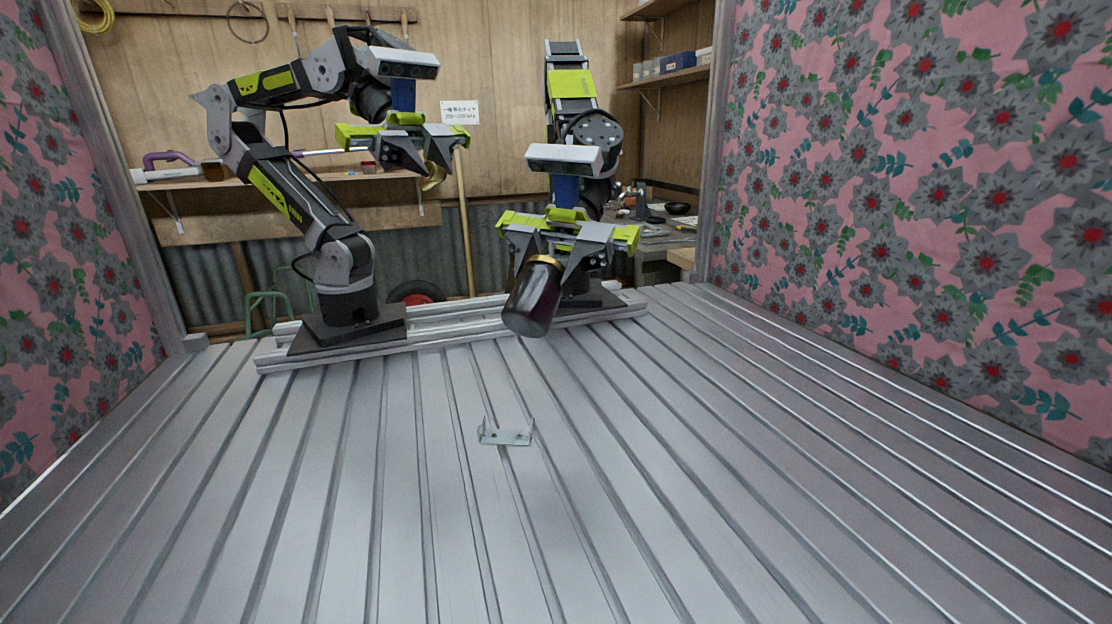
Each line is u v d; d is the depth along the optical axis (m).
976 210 0.583
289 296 2.677
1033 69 0.513
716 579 0.405
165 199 2.275
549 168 0.545
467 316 0.965
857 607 0.366
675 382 0.714
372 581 0.412
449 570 0.407
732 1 0.923
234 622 0.368
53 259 0.602
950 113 0.595
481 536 0.455
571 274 0.534
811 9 0.767
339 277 0.776
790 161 0.852
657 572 0.411
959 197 0.599
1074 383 0.516
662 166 2.667
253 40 2.159
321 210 0.781
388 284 2.800
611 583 0.392
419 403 0.683
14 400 0.518
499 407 0.645
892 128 0.668
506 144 2.633
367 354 0.797
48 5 0.640
